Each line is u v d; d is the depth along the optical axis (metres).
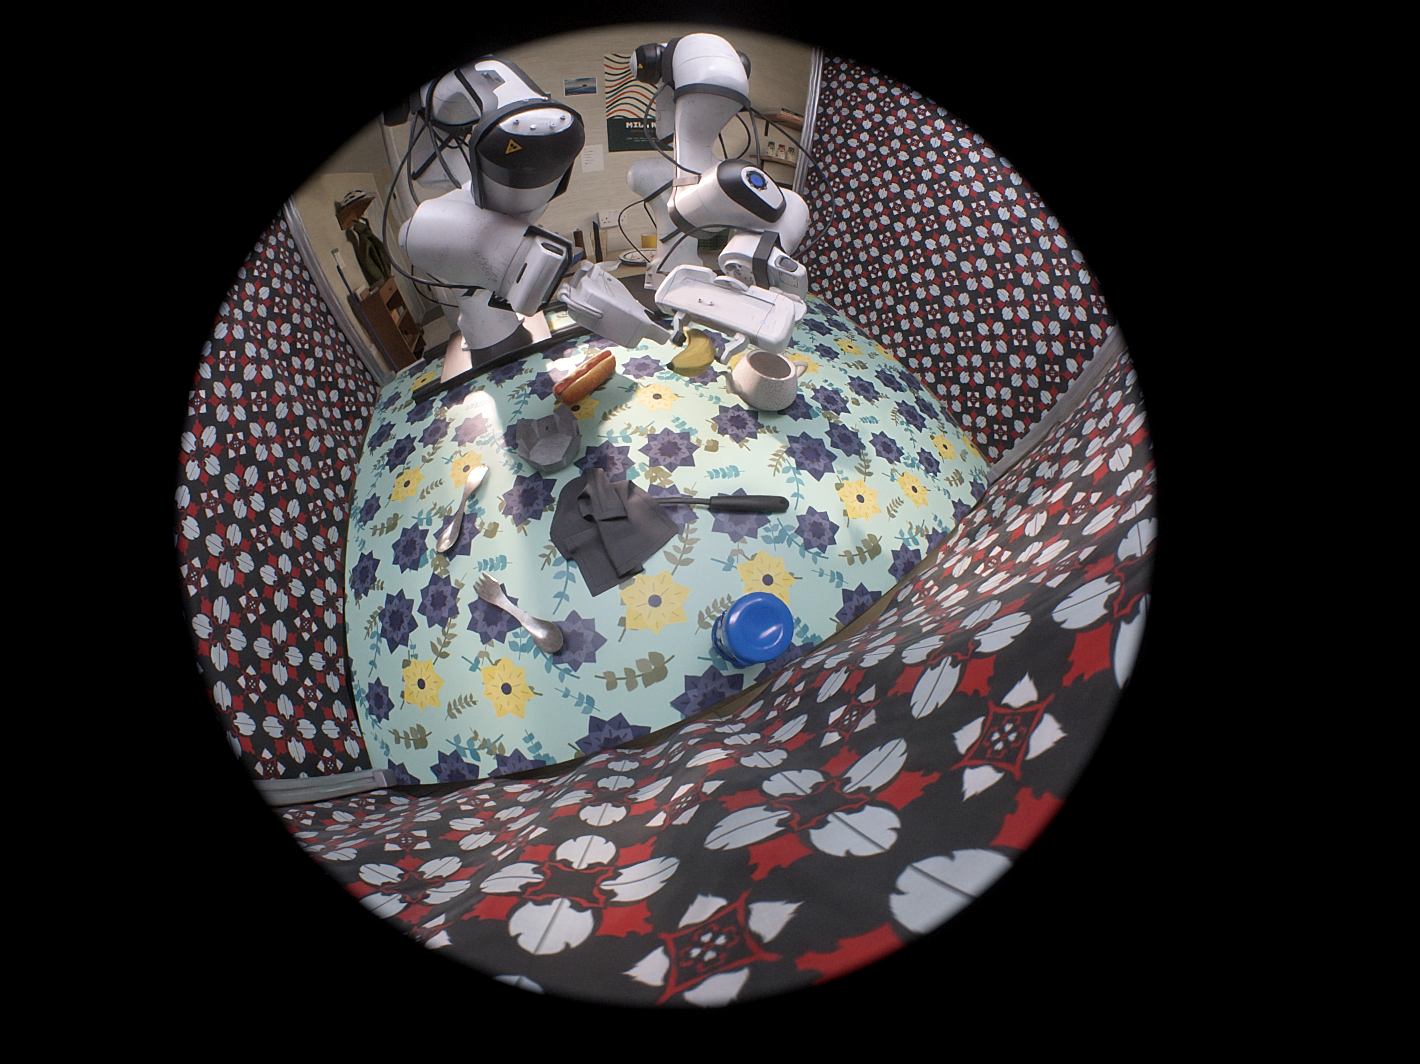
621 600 0.385
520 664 0.342
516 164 0.115
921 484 0.477
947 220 0.285
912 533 0.429
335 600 0.335
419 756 0.260
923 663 0.125
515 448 0.499
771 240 0.273
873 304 0.668
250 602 0.139
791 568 0.405
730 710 0.788
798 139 0.748
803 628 0.367
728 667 0.347
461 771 0.262
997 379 0.408
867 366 0.647
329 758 0.159
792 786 0.108
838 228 0.597
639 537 0.422
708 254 1.440
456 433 0.522
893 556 0.410
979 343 0.417
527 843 0.097
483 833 0.127
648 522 0.430
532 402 0.553
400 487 0.465
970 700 0.073
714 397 0.555
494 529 0.428
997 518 0.279
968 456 0.524
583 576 0.398
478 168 0.112
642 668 0.347
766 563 0.409
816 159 0.453
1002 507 0.278
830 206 0.552
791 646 0.357
